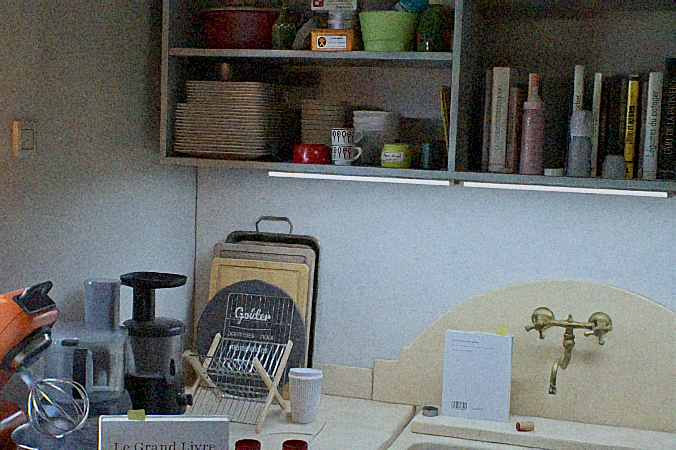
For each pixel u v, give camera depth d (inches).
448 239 109.95
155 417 66.27
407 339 112.29
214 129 102.73
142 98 104.40
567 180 91.83
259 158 104.49
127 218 102.99
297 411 103.28
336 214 113.48
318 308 115.08
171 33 102.91
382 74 110.54
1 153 82.02
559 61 104.88
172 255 113.58
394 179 98.60
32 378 71.95
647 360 103.71
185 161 102.88
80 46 92.37
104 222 98.60
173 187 112.70
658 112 92.15
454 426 103.07
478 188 108.50
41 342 71.63
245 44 103.11
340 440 98.28
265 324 112.46
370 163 103.73
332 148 99.37
